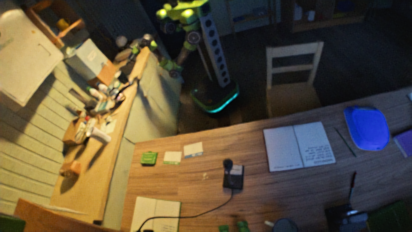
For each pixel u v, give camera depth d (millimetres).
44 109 861
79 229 196
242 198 591
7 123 607
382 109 545
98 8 1491
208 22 1097
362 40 1669
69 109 1066
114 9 1787
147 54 1406
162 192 718
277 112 1069
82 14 1264
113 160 791
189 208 634
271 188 574
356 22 1914
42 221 227
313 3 2164
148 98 1318
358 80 1382
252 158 677
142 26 2497
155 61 1575
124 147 919
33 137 754
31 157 713
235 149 731
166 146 876
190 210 627
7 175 547
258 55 2182
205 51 1367
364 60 1484
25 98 632
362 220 288
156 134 1325
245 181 628
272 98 1152
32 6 644
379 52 1451
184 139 864
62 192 751
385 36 1543
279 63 1949
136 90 1168
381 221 324
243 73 2060
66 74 1074
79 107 1167
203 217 593
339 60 1631
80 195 695
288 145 639
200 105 1716
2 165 535
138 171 836
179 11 938
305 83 1121
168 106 1677
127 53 1477
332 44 1825
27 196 621
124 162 887
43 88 870
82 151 905
